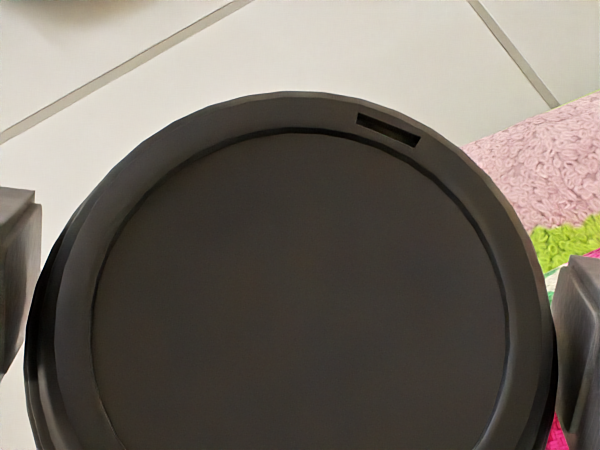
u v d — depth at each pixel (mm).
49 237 231
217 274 123
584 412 128
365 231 125
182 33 246
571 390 131
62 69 241
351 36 250
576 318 132
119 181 123
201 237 124
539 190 211
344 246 125
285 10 250
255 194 125
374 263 125
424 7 253
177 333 122
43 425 124
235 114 125
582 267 136
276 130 126
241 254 124
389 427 121
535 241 209
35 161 235
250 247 124
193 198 125
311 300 123
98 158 237
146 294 122
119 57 243
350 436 120
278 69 246
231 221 125
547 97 250
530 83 250
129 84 242
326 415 121
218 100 243
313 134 127
